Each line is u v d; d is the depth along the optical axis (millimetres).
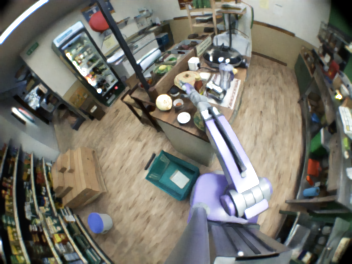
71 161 1474
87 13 1269
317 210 440
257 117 1484
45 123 2866
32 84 1166
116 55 993
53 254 403
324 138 640
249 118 1517
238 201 299
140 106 1292
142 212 1316
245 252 151
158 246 1049
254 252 139
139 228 1214
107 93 2249
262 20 1292
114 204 1448
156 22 2608
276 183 1016
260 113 1495
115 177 1654
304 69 1084
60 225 923
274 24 1168
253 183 316
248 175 336
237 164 365
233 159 381
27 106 2119
